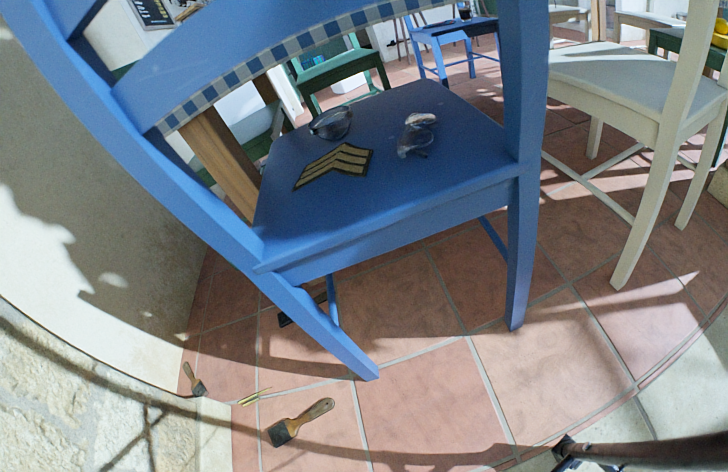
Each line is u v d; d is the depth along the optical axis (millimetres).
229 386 708
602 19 1023
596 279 561
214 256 1221
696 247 456
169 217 1082
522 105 227
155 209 1000
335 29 376
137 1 953
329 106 2174
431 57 2379
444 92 486
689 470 60
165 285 925
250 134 766
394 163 363
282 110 1023
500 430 439
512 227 378
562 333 520
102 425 284
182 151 1320
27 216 384
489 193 322
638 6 1320
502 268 692
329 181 388
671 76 306
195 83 153
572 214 712
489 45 2227
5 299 268
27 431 132
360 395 592
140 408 392
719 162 542
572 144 911
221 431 562
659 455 95
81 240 581
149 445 359
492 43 2258
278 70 1989
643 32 1521
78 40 98
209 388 720
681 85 194
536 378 482
